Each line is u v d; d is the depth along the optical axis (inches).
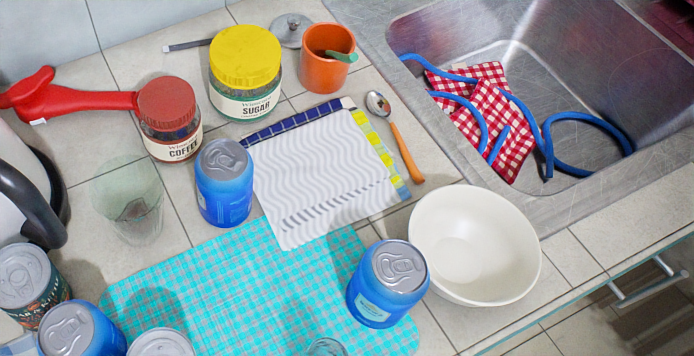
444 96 37.41
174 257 26.38
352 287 23.32
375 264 21.22
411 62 39.09
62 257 26.58
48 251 26.65
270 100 29.11
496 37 41.85
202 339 24.33
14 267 22.40
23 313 22.11
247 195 24.95
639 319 58.00
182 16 34.34
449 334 24.28
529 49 41.77
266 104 29.13
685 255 57.33
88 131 30.45
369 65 32.50
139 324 24.73
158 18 33.57
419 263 21.23
